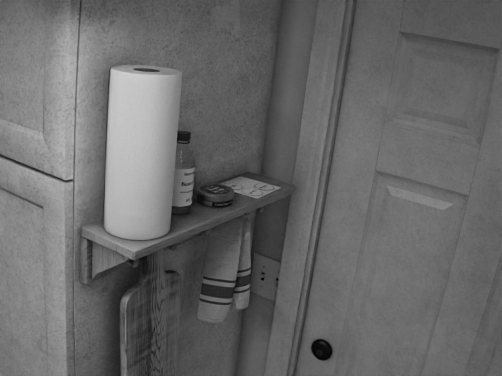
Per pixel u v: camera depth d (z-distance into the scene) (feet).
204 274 4.259
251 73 4.328
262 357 5.294
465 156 3.935
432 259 4.241
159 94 2.936
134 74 2.877
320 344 4.897
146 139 2.991
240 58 4.153
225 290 4.215
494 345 4.096
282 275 4.898
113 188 3.110
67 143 3.029
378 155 4.299
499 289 4.013
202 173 4.151
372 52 4.150
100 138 3.216
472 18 3.703
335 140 4.469
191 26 3.602
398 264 4.401
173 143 3.125
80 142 3.098
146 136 2.985
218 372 5.211
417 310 4.389
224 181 4.367
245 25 4.090
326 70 4.297
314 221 4.678
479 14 3.671
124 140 2.995
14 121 3.271
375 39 4.115
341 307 4.755
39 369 3.715
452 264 4.148
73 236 3.250
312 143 4.485
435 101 3.981
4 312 3.807
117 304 3.736
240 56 4.146
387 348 4.604
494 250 3.951
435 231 4.181
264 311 5.164
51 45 2.920
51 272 3.336
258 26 4.232
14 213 3.466
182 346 4.560
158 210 3.170
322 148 4.462
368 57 4.175
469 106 3.862
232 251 4.145
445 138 3.989
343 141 4.433
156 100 2.939
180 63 3.616
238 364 5.481
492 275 3.994
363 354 4.742
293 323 4.966
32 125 3.179
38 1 2.945
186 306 4.451
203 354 4.883
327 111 4.368
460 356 4.252
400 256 4.379
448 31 3.813
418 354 4.480
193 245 4.305
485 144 3.839
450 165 4.009
